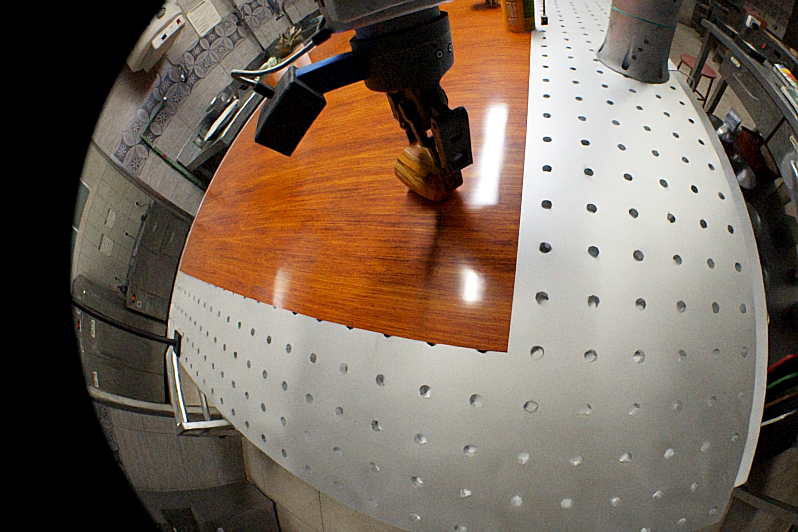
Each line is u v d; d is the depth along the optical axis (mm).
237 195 389
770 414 572
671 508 149
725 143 943
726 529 489
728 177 262
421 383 231
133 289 822
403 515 183
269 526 657
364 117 375
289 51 437
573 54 378
